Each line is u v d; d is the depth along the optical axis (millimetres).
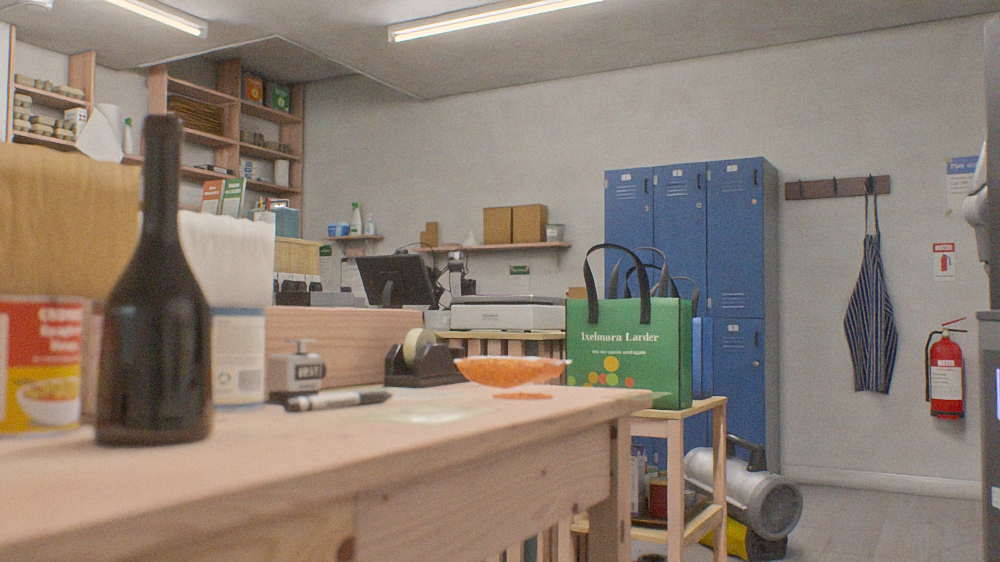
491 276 5551
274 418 761
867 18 4264
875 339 4234
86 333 787
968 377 4147
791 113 4632
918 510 3864
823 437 4471
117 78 5261
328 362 1095
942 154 4250
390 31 4411
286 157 6325
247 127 6239
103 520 383
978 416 4118
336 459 539
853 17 4251
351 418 758
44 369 630
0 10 4214
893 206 4352
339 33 4544
